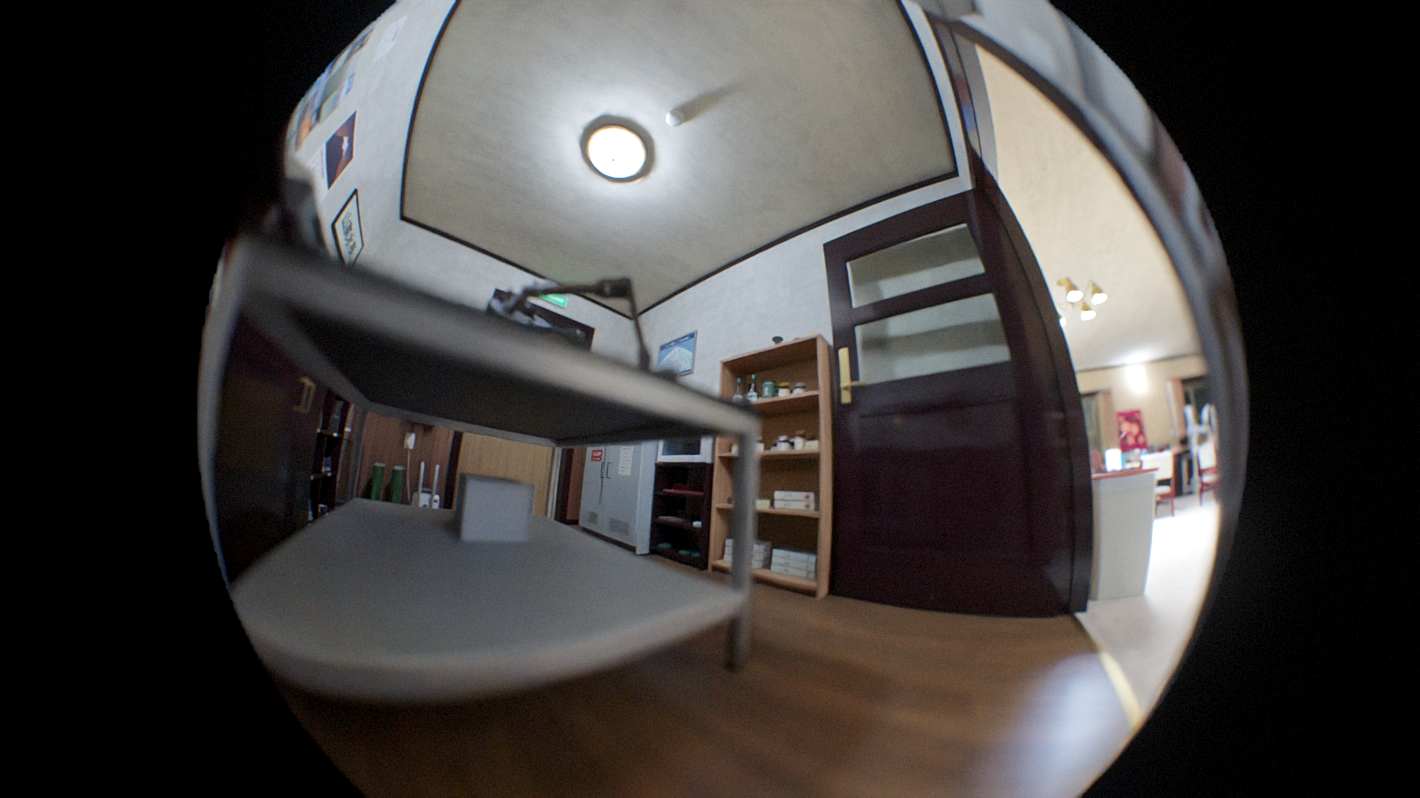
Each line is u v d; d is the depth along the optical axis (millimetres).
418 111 869
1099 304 1984
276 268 122
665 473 2132
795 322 1966
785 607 1133
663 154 1528
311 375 572
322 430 831
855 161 1469
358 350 418
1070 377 809
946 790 208
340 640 166
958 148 1105
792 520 1667
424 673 218
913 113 1085
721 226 2120
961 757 269
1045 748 185
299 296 158
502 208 1813
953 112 889
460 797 143
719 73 1043
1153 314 1658
